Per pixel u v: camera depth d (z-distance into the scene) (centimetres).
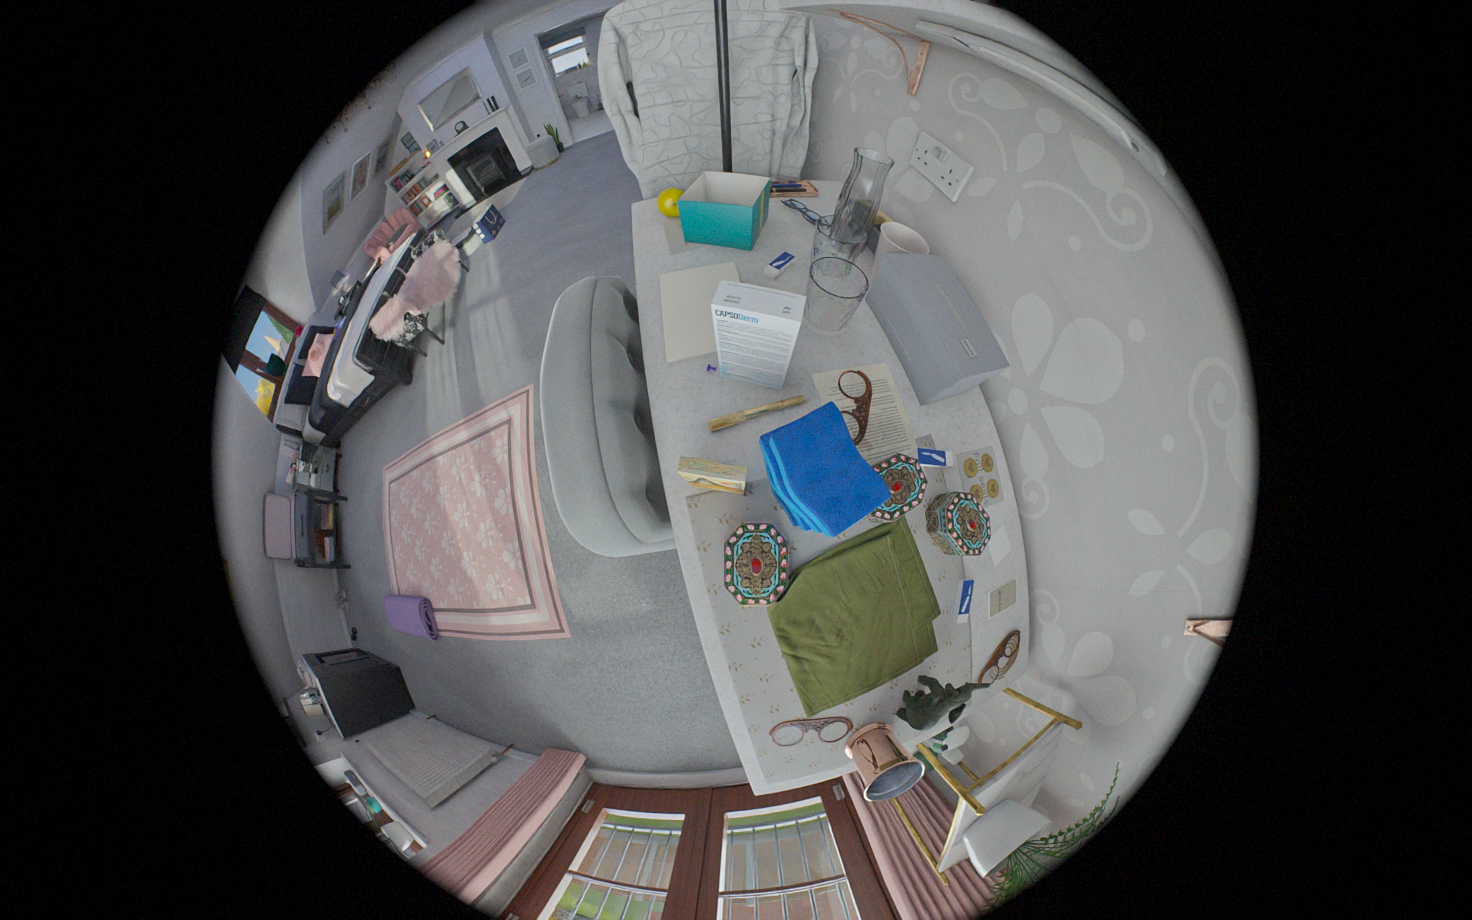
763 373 36.3
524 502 111.0
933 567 33.8
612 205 157.5
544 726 86.2
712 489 36.4
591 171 178.7
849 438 24.2
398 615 86.6
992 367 28.8
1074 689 15.9
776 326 26.5
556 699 90.9
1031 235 19.4
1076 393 21.8
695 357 41.0
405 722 55.0
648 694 93.4
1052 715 16.5
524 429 118.5
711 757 85.4
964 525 30.1
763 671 31.6
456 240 144.2
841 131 42.8
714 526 35.8
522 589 102.4
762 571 29.8
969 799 12.4
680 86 31.4
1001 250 26.0
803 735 28.7
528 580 103.4
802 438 24.2
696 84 31.3
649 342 41.8
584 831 41.2
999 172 17.6
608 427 32.4
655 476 41.1
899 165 35.2
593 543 32.9
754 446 38.0
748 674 31.5
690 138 47.2
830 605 32.9
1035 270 21.8
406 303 88.7
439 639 93.5
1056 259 17.4
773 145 53.0
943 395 36.1
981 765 30.9
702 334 41.1
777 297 25.6
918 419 38.5
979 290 34.1
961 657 30.2
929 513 34.4
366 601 92.8
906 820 25.9
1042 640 27.4
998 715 32.9
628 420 35.4
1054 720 15.1
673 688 94.3
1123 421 14.5
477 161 145.6
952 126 18.4
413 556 103.7
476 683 89.1
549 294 137.8
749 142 51.7
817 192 49.6
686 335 41.1
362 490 113.6
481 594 101.0
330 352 79.9
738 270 44.8
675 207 45.5
